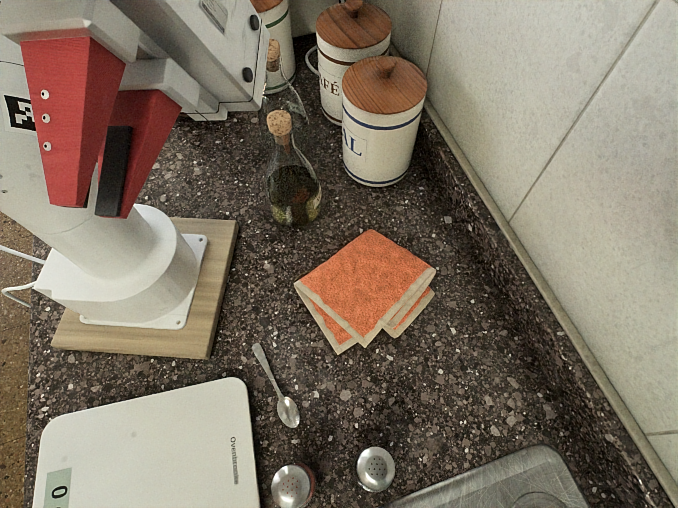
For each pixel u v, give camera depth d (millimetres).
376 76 469
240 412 423
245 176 597
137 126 137
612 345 375
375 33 517
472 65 457
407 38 593
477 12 421
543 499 388
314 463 415
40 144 118
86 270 394
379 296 484
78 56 111
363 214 561
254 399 446
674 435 337
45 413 443
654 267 308
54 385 458
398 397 444
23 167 269
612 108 303
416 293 489
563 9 319
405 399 443
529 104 387
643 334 337
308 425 432
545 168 392
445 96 536
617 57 287
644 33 264
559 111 354
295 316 491
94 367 466
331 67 549
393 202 570
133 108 139
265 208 569
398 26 610
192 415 422
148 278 417
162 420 421
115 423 420
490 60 424
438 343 472
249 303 501
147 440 412
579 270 388
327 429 430
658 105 269
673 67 253
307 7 692
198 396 431
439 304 495
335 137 631
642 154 291
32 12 109
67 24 106
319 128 641
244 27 165
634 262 324
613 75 294
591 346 403
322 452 419
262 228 553
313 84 691
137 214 402
